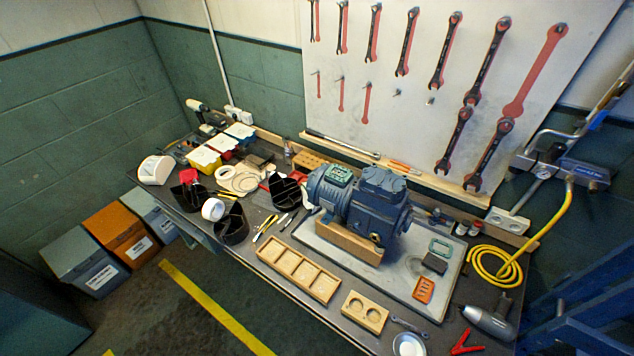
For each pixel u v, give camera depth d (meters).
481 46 0.809
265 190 1.467
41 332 1.498
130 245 1.968
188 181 1.525
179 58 1.854
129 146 2.072
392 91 1.069
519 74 0.797
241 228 1.206
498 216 1.118
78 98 1.692
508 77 0.818
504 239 1.180
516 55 0.774
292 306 1.868
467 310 0.952
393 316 0.988
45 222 1.809
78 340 1.711
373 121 1.213
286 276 1.114
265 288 1.966
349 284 1.089
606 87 0.716
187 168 1.640
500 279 1.062
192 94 2.059
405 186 0.907
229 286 1.989
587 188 0.807
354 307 1.014
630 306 0.665
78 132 1.763
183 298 1.940
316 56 1.175
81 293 1.887
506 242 1.184
